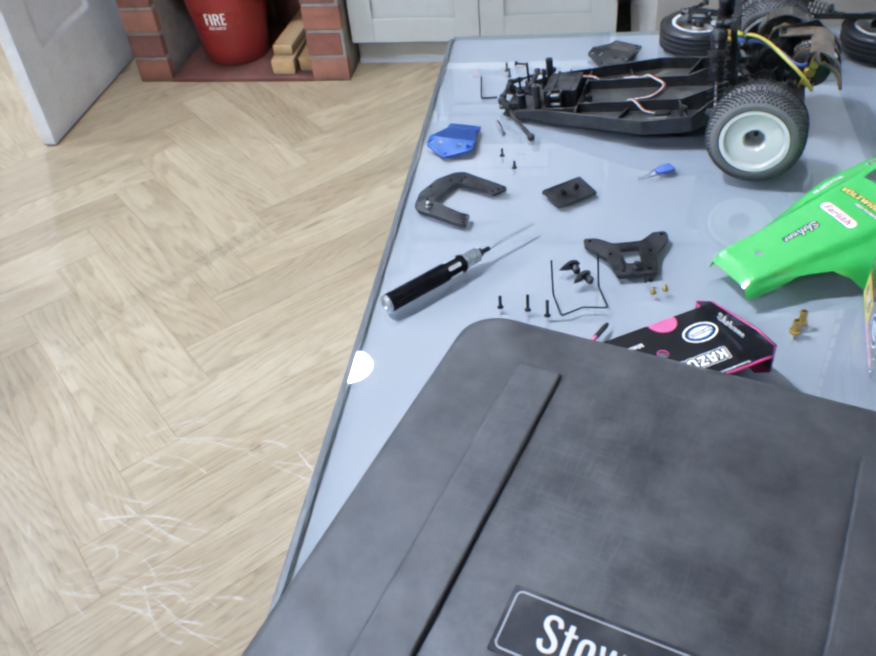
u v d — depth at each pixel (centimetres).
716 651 33.5
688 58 95.9
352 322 186.7
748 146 80.5
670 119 86.5
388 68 276.5
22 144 259.3
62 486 159.9
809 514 37.6
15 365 185.9
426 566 36.9
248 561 144.2
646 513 38.3
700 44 100.5
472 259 75.8
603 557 36.9
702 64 95.7
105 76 280.3
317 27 262.3
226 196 228.7
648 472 39.9
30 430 171.2
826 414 41.6
